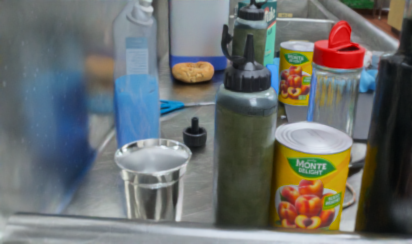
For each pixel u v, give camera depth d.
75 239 0.375
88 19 0.557
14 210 0.393
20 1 0.386
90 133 0.585
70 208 0.490
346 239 0.376
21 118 0.398
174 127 0.708
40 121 0.436
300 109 0.791
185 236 0.376
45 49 0.439
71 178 0.525
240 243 0.373
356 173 0.587
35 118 0.425
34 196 0.431
